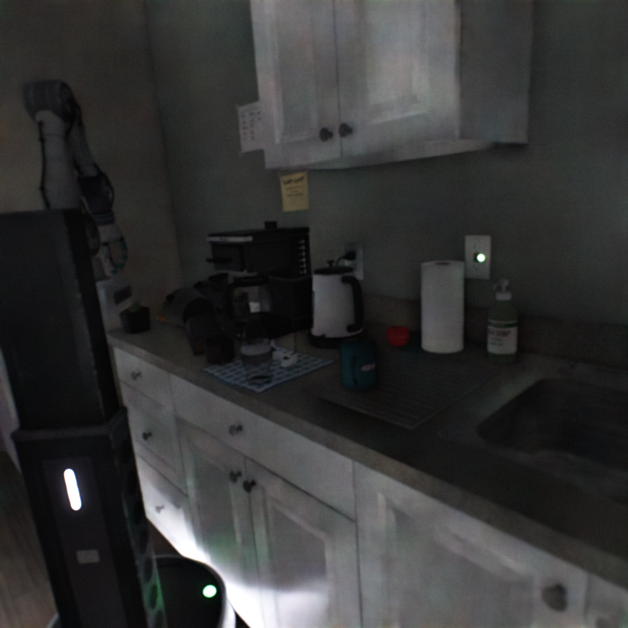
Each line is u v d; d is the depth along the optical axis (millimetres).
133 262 2337
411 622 848
